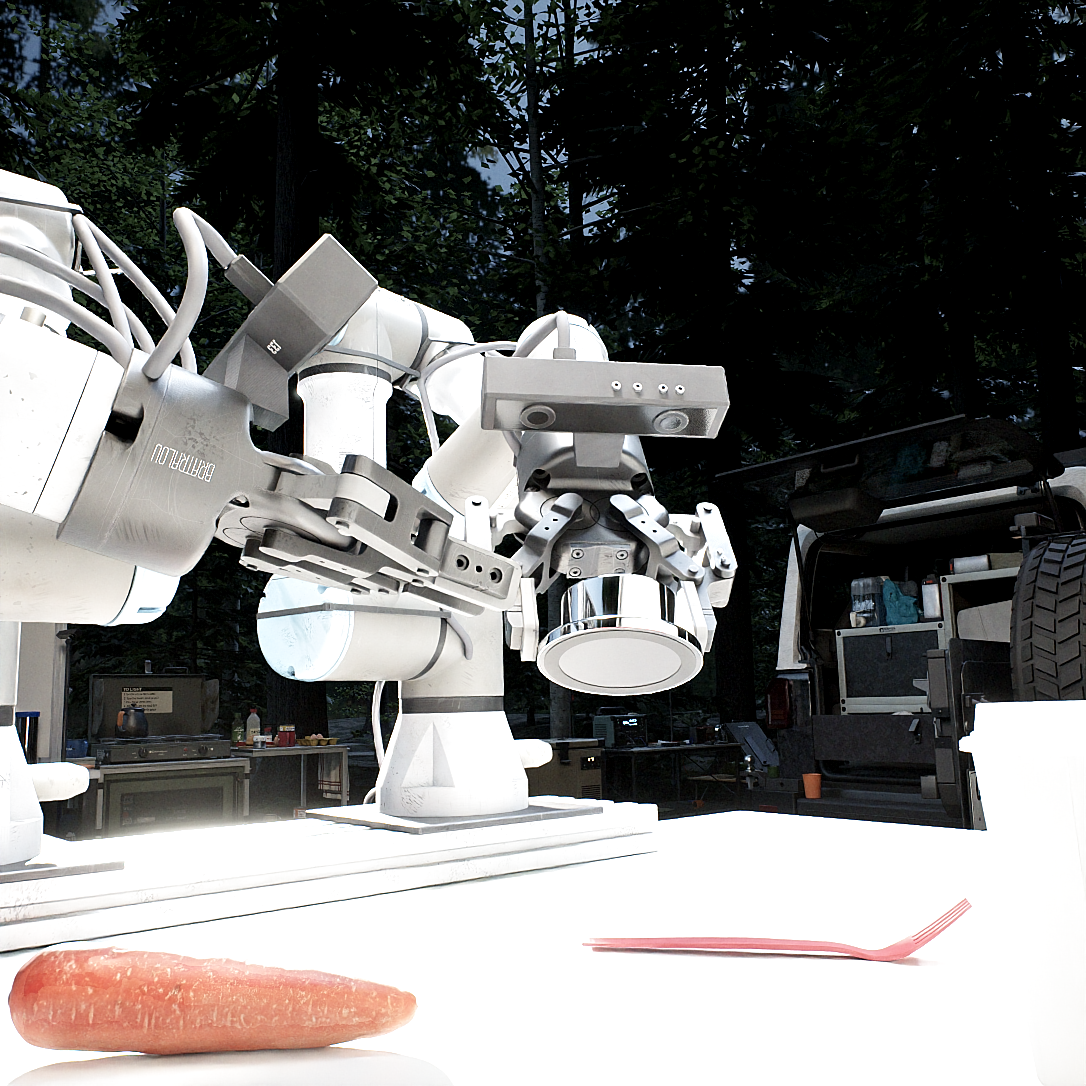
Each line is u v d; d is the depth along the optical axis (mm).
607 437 541
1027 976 356
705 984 490
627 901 696
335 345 804
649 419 528
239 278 394
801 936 583
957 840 944
